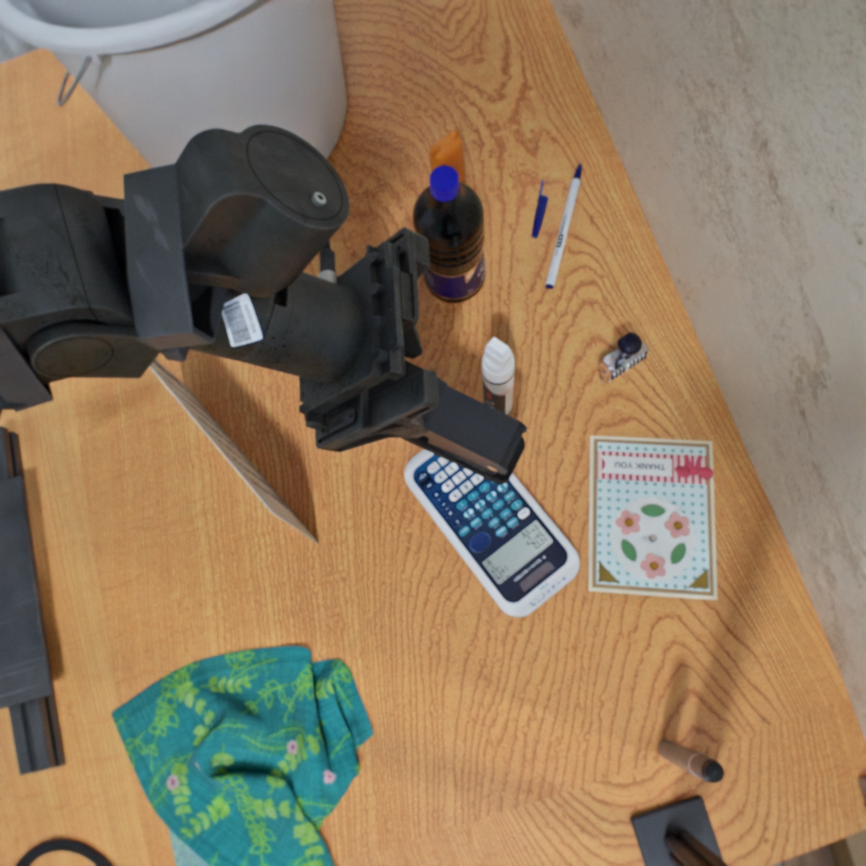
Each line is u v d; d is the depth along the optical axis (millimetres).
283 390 745
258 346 400
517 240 772
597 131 801
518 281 759
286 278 362
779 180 505
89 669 683
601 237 766
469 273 704
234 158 321
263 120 684
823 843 600
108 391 758
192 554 706
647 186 740
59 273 318
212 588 695
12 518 690
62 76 879
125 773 656
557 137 803
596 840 615
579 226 771
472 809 628
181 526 714
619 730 637
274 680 667
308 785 622
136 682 677
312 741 627
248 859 622
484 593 676
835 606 611
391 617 676
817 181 462
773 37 456
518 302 753
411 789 636
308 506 710
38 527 724
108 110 671
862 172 416
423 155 809
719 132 566
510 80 827
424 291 764
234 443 729
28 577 673
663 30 602
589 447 706
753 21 471
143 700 670
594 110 809
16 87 881
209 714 654
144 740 661
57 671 685
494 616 670
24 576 674
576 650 657
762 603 657
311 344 413
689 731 633
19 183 839
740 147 543
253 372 753
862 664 591
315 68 688
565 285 754
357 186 804
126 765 658
